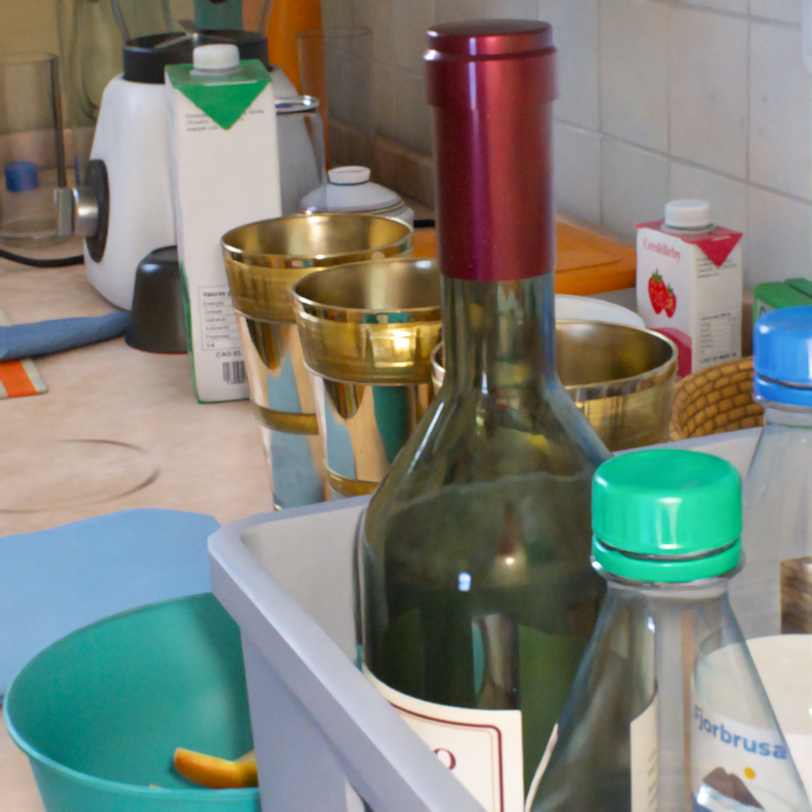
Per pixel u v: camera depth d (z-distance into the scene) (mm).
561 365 795
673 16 1343
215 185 1206
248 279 928
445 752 503
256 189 1211
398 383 828
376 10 1851
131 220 1424
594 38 1454
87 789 636
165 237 1420
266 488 1094
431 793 409
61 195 1462
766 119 1253
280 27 1797
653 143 1395
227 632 764
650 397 724
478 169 481
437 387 742
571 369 795
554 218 494
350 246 997
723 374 1012
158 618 755
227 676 765
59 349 1363
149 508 1031
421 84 1775
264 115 1200
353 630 575
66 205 1465
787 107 1229
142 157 1419
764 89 1250
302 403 942
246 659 553
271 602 506
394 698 509
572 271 1250
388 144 1841
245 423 1203
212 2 1402
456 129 480
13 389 1281
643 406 722
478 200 483
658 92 1377
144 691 753
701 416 999
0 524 1059
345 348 828
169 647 757
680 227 1197
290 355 934
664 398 732
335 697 456
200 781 696
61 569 968
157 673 755
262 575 523
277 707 531
